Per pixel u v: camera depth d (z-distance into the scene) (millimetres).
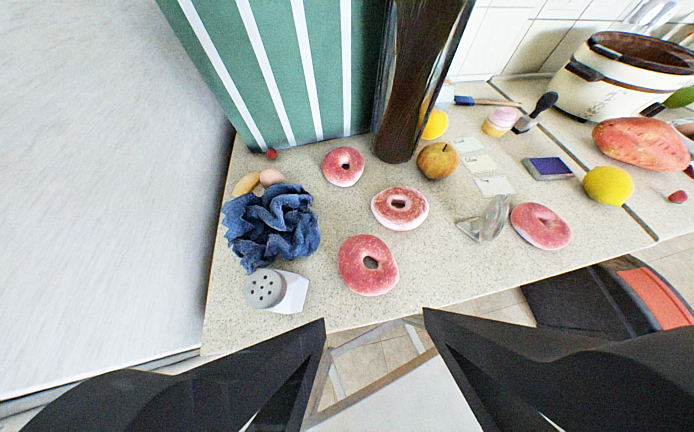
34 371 106
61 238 133
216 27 203
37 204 122
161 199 234
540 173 334
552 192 326
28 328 107
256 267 254
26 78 122
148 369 186
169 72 276
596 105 387
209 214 331
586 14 413
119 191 183
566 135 409
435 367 322
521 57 493
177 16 187
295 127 354
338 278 261
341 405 319
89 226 152
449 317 60
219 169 386
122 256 176
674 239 1170
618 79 340
